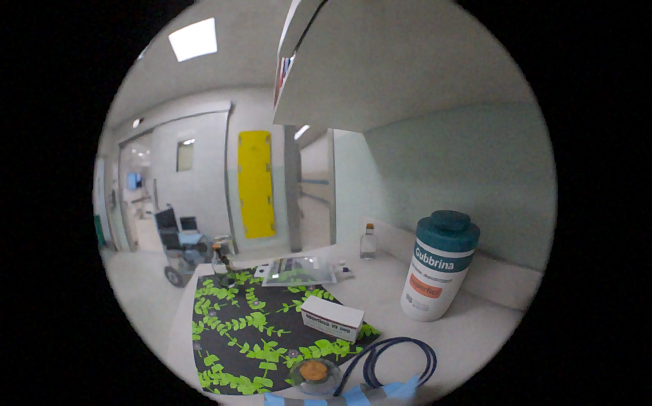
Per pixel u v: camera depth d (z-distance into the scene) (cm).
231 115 167.8
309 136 542.6
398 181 37.1
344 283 28.5
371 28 6.9
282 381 6.2
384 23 5.7
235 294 22.1
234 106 166.9
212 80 122.2
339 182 66.6
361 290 25.7
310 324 16.4
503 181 11.6
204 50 59.2
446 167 23.8
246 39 73.7
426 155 28.1
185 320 10.0
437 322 12.5
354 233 58.7
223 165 168.5
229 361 6.8
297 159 280.6
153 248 128.4
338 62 13.4
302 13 5.3
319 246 231.3
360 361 9.9
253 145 187.8
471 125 16.1
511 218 9.7
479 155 16.1
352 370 8.5
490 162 13.9
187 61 58.5
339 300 23.4
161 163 116.9
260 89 179.0
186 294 16.5
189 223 132.4
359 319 13.8
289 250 217.1
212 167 161.4
